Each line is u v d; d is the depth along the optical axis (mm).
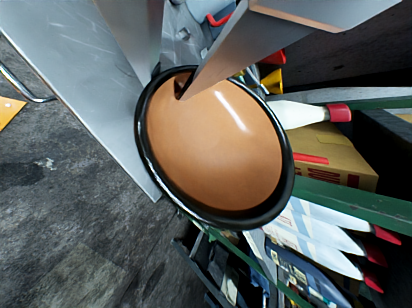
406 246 248
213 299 1604
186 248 1374
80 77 131
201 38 374
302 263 406
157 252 1106
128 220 961
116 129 151
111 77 155
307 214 215
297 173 296
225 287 1280
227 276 1345
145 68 64
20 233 590
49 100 180
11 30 100
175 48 267
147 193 171
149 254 1049
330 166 243
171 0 271
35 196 639
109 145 143
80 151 800
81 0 142
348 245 215
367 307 702
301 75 377
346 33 286
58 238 678
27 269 591
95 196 826
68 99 121
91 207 803
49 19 119
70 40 129
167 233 1214
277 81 296
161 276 1103
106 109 146
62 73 120
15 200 592
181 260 1298
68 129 771
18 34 103
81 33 137
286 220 272
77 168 778
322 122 376
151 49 52
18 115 634
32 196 632
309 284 389
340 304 346
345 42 294
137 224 1008
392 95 295
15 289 560
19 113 637
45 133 696
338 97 353
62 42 124
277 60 272
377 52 276
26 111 655
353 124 366
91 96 136
